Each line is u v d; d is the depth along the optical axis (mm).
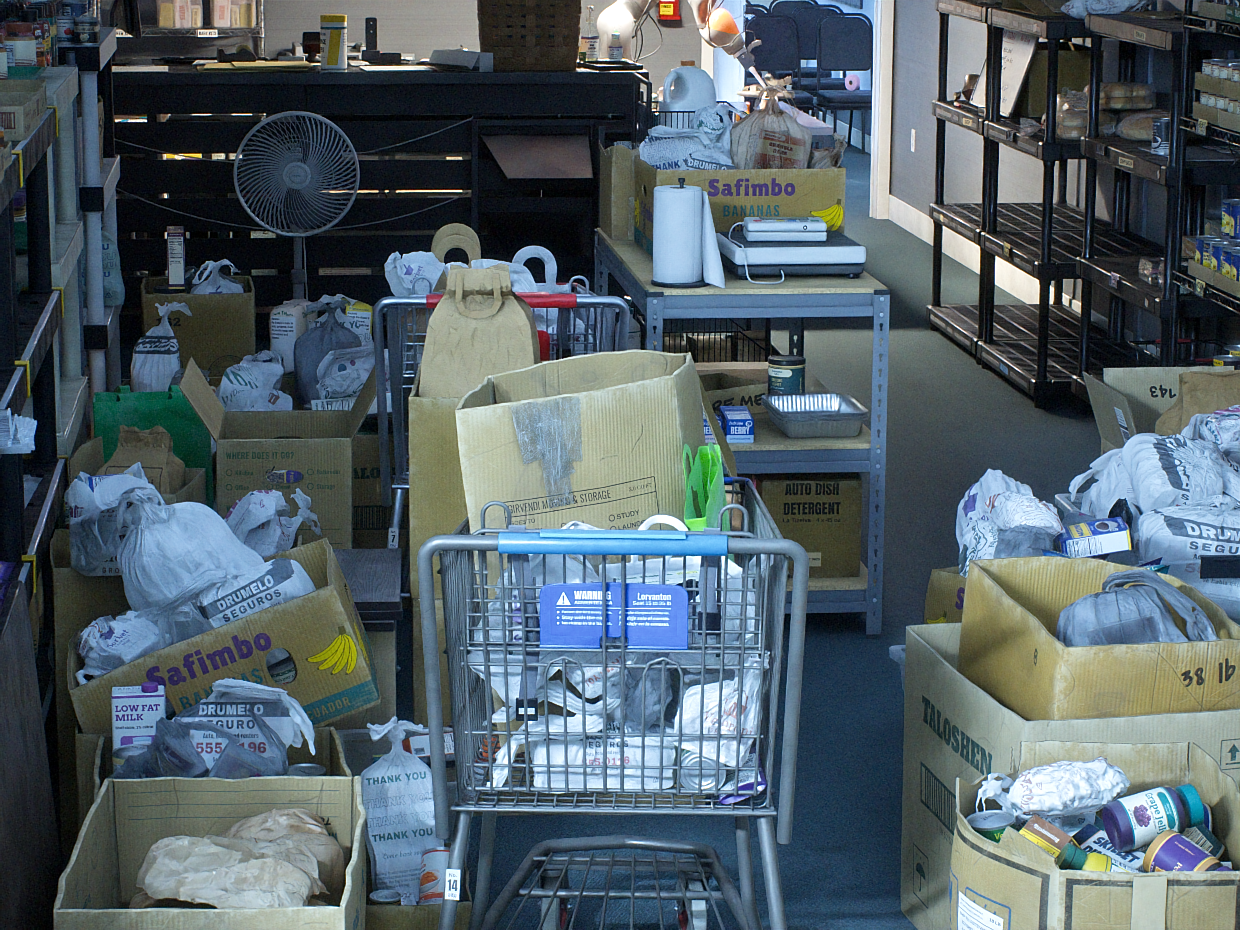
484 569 4512
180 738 4956
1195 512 6462
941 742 5323
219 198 11832
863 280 7512
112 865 4858
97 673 5485
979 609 5277
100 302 8492
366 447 7741
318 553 5756
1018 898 4339
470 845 5992
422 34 15564
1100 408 8082
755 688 4615
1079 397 10568
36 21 7468
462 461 4704
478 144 11903
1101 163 11927
